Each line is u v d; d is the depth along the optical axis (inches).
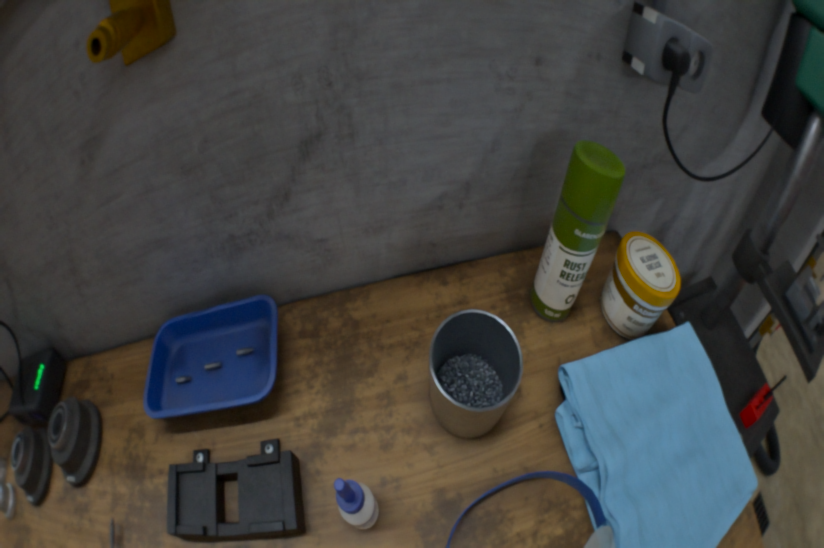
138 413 12.75
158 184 10.55
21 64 3.67
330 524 11.23
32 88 4.66
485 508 11.73
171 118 9.19
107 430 11.80
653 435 12.10
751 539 8.54
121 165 9.19
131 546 8.89
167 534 9.78
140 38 6.10
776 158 20.77
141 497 10.38
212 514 10.09
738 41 11.57
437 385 11.56
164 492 10.83
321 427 13.49
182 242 12.78
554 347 15.84
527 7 10.34
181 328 14.57
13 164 5.50
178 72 8.27
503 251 19.64
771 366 50.88
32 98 4.88
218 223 12.94
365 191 14.40
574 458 12.31
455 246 18.27
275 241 14.65
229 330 15.32
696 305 26.58
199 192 11.63
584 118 14.48
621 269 14.58
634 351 14.21
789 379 47.80
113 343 14.86
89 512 8.96
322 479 12.24
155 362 13.05
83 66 5.92
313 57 9.94
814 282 13.13
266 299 15.18
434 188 15.32
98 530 8.65
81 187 8.61
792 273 15.83
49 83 5.19
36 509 7.31
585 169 11.16
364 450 13.03
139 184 10.12
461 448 13.15
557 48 11.73
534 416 13.87
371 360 15.41
